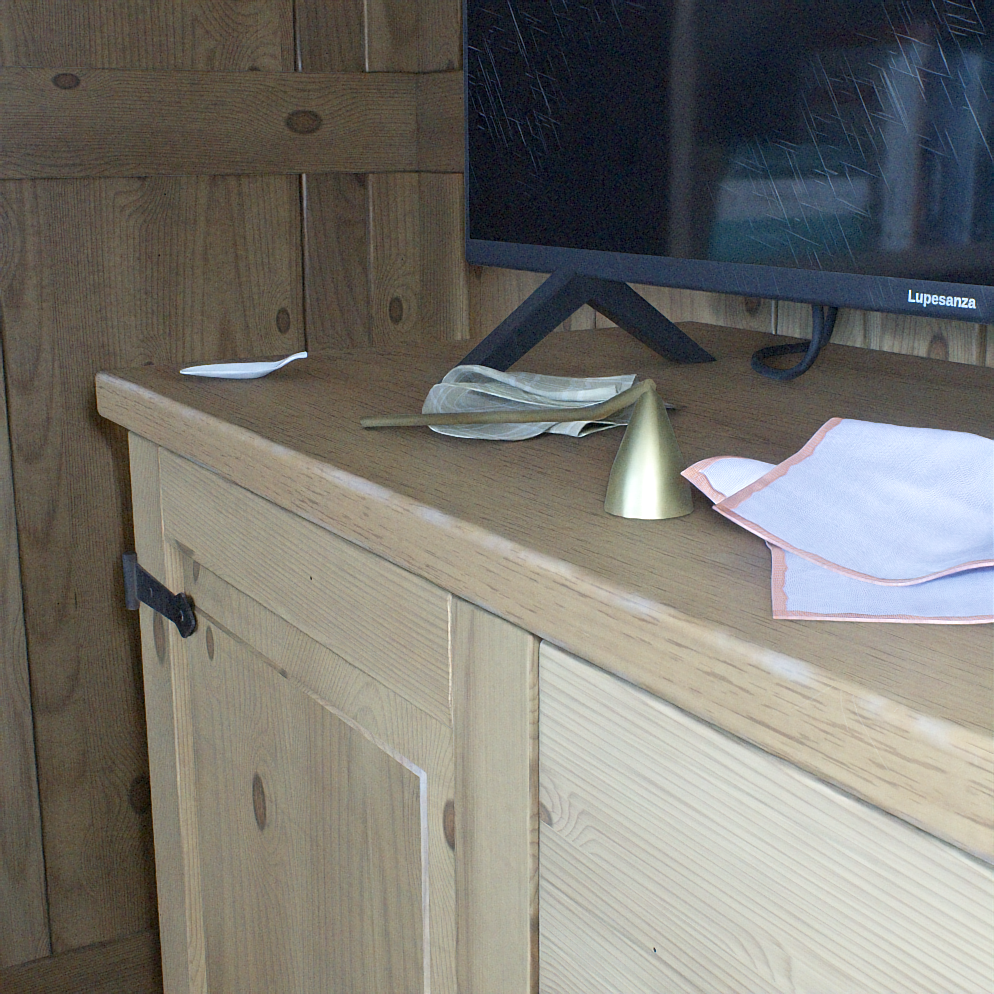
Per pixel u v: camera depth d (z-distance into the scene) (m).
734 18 0.696
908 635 0.400
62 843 1.394
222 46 1.328
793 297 0.690
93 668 1.377
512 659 0.522
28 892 1.387
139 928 1.452
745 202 0.706
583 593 0.456
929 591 0.434
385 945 0.652
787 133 0.678
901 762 0.348
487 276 1.370
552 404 0.707
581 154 0.804
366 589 0.618
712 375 0.841
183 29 1.307
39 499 1.321
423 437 0.670
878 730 0.353
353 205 1.422
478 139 0.882
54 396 1.311
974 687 0.362
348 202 1.419
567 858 0.507
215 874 0.843
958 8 0.593
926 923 0.365
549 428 0.674
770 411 0.729
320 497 0.617
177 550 0.848
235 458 0.695
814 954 0.402
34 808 1.374
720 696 0.404
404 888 0.628
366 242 1.436
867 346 0.972
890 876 0.373
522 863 0.534
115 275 1.318
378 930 0.656
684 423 0.700
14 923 1.386
